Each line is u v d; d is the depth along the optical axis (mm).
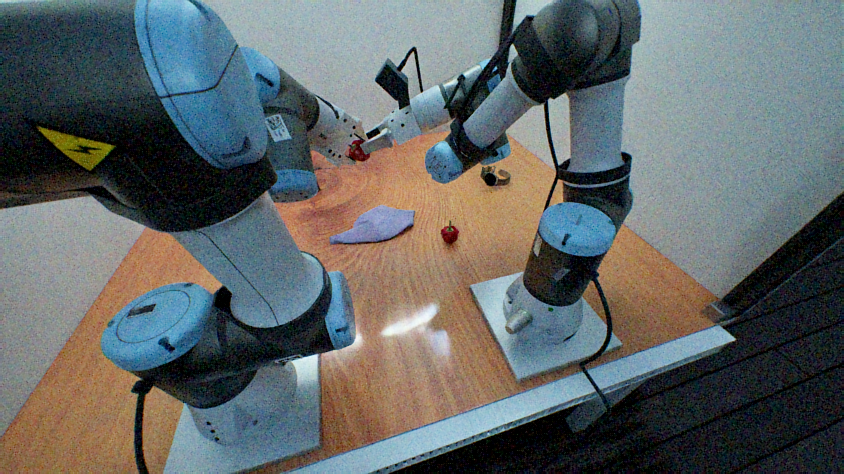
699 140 509
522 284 450
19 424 405
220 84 124
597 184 396
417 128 497
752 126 438
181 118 118
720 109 471
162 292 290
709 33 463
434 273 597
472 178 877
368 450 376
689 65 499
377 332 500
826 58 357
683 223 565
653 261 606
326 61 889
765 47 406
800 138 393
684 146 534
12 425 404
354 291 567
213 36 126
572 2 251
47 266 496
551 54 275
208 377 286
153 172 132
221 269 198
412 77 988
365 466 364
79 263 552
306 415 390
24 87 102
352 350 476
